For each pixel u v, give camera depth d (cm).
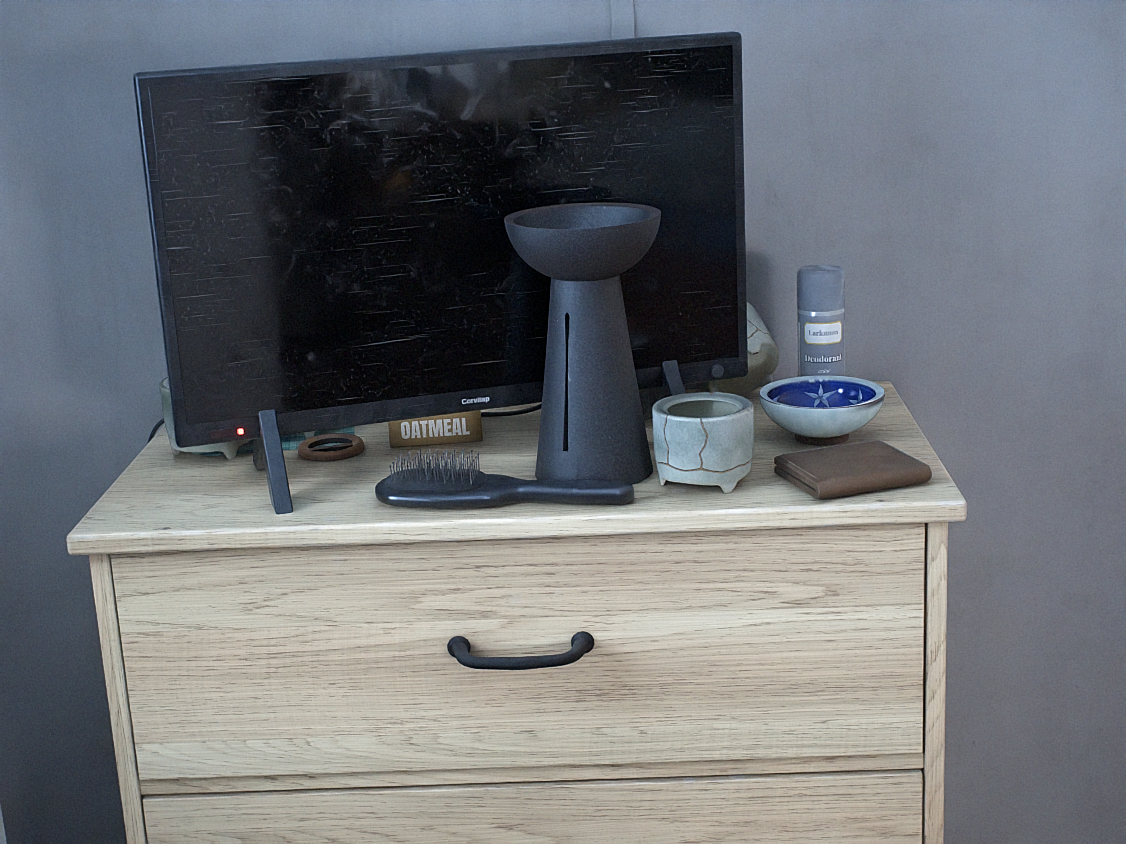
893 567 149.4
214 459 168.8
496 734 154.6
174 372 152.3
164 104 146.2
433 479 152.2
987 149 178.9
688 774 156.0
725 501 149.2
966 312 183.7
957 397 186.3
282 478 153.1
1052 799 199.5
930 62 176.5
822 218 181.2
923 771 155.7
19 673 197.7
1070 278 182.5
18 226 183.2
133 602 151.8
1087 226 180.9
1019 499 189.4
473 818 157.0
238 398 154.5
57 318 185.9
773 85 177.5
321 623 151.9
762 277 183.1
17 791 201.9
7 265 184.4
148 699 154.3
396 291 156.2
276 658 153.0
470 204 156.2
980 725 197.1
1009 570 191.8
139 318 185.7
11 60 178.4
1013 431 187.3
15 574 194.3
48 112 179.8
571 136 157.3
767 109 178.2
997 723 197.0
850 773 155.5
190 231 149.5
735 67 160.3
